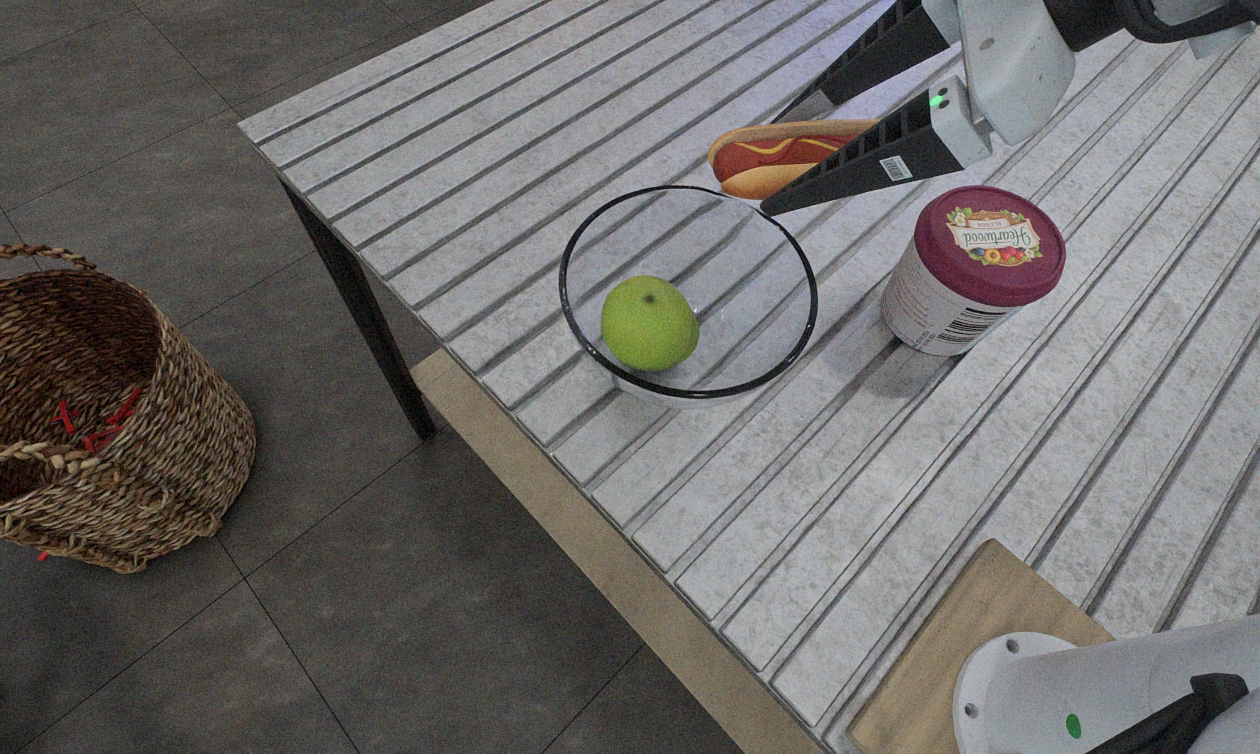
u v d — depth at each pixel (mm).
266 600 1235
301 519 1313
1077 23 278
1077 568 508
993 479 541
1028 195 707
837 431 554
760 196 379
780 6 855
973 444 556
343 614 1230
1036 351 621
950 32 350
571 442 536
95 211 1669
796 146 382
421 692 1174
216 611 1222
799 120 410
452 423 1187
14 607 1206
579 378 566
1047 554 513
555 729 1157
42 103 1850
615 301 455
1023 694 399
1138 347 615
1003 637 456
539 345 580
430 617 1236
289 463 1369
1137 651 333
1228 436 573
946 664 455
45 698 1138
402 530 1313
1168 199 715
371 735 1138
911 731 433
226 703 1150
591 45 794
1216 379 602
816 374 581
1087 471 562
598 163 696
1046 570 506
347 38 2063
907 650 465
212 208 1695
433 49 774
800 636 483
